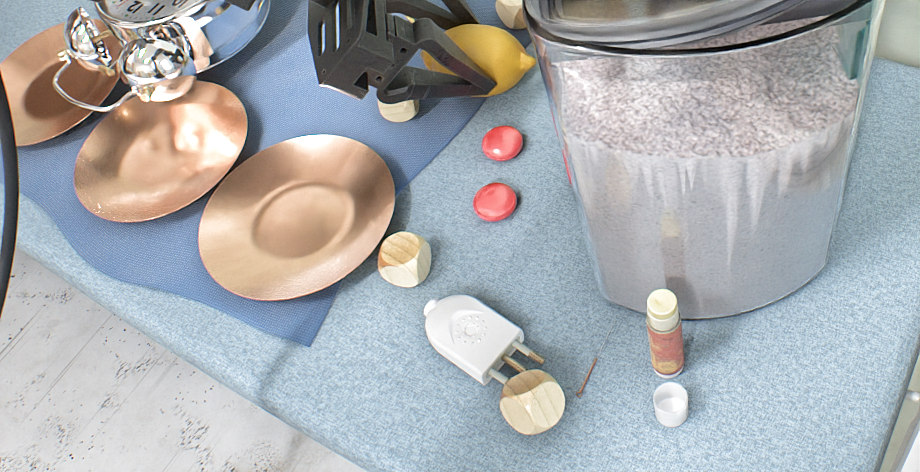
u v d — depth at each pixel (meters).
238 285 0.498
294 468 0.470
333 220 0.538
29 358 0.527
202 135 0.598
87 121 0.619
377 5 0.517
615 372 0.455
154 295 0.507
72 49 0.599
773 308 0.474
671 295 0.416
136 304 0.504
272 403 0.458
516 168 0.561
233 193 0.551
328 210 0.544
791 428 0.424
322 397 0.455
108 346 0.533
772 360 0.452
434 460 0.426
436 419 0.442
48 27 0.704
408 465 0.425
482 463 0.423
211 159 0.579
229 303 0.500
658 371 0.447
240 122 0.594
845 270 0.487
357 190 0.551
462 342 0.459
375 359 0.470
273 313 0.493
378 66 0.487
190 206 0.556
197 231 0.541
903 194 0.521
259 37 0.671
